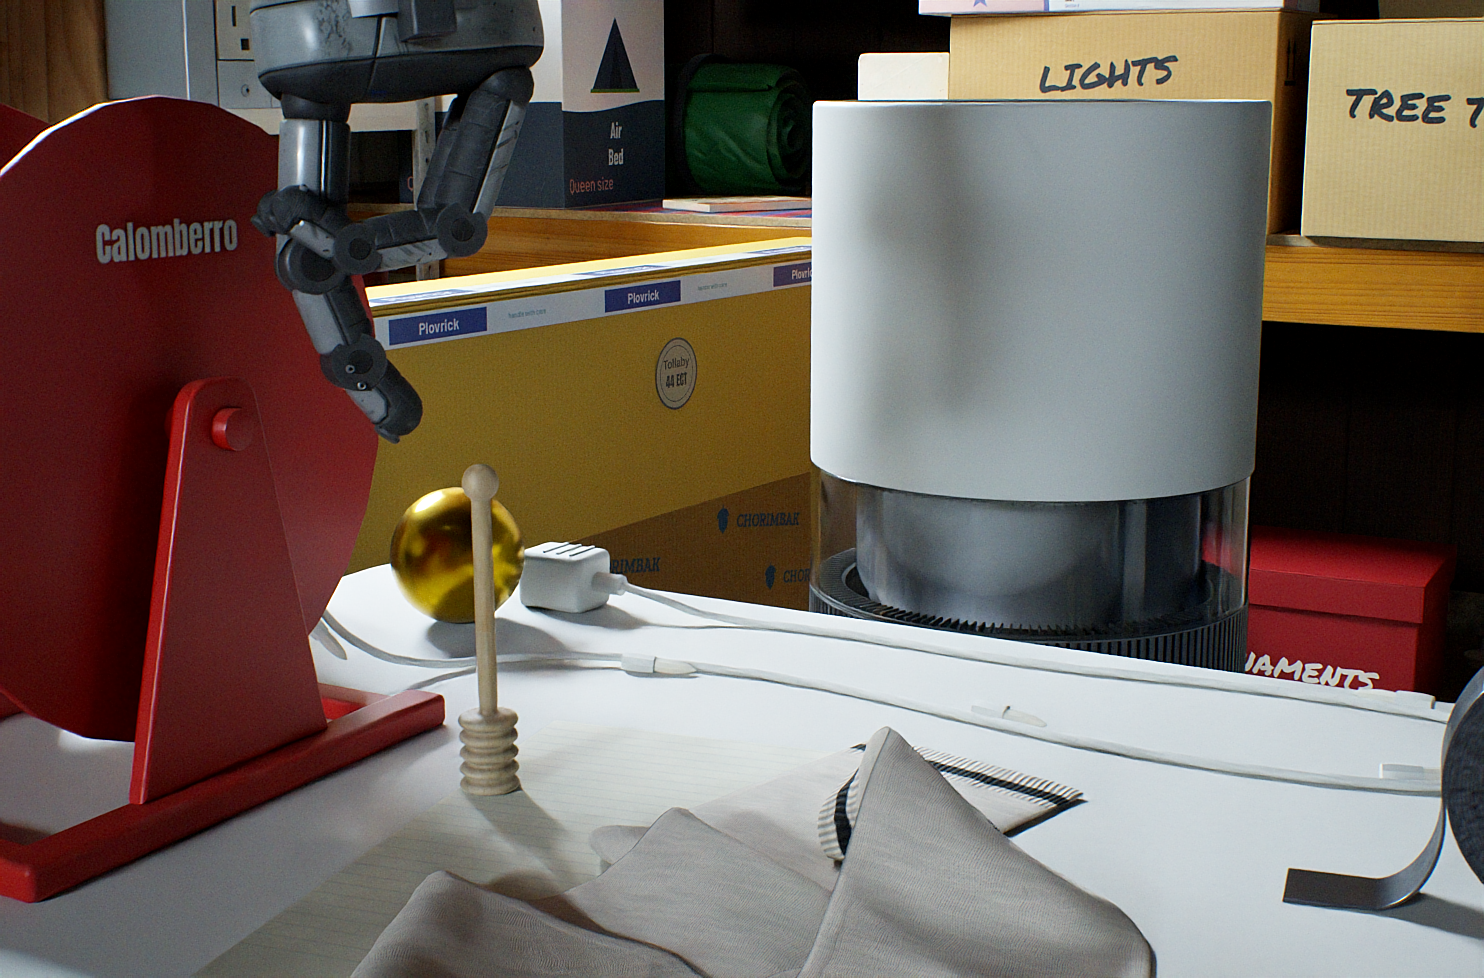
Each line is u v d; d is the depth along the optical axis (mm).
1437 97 2233
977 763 707
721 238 2733
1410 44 2239
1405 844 639
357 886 608
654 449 2202
